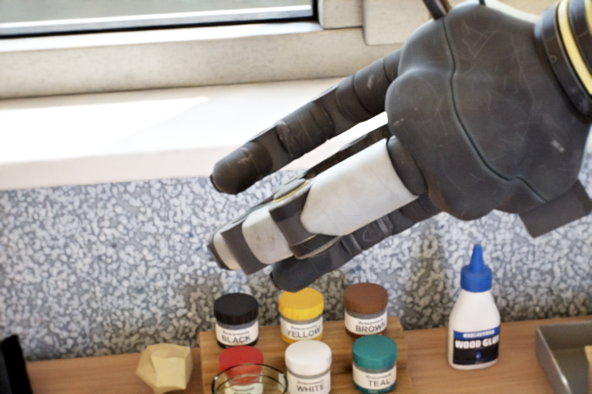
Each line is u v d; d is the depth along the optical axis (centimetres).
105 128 122.1
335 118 70.9
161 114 124.7
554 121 60.3
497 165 59.5
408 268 133.0
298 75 130.7
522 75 59.9
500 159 59.3
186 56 128.5
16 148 118.8
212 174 71.1
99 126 122.6
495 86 59.3
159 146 118.5
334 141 119.5
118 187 125.4
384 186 61.8
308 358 120.8
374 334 125.4
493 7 62.3
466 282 123.6
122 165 118.0
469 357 126.6
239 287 131.8
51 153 117.7
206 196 126.9
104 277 129.4
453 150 59.6
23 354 132.3
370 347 122.1
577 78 59.1
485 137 58.9
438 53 61.7
